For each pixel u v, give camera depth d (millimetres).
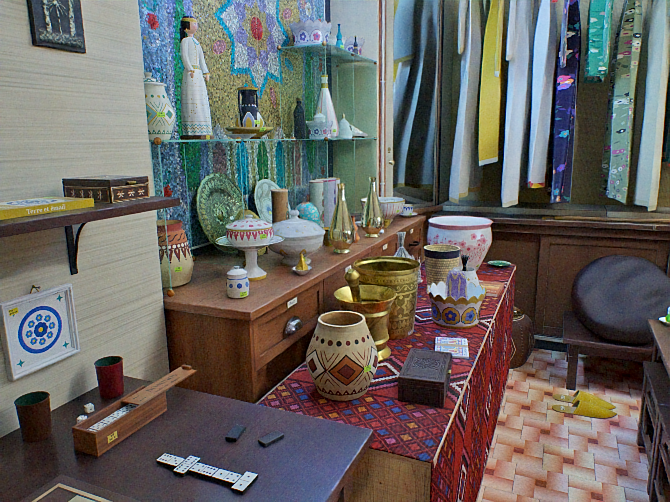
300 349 1850
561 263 3217
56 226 903
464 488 1563
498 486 2043
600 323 2651
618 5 3231
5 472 977
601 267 2789
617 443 2321
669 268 2957
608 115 3130
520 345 2989
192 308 1485
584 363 3136
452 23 3594
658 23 2780
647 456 2083
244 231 1660
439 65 3382
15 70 1072
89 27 1227
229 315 1437
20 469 985
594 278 2771
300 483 933
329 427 1113
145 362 1473
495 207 3456
